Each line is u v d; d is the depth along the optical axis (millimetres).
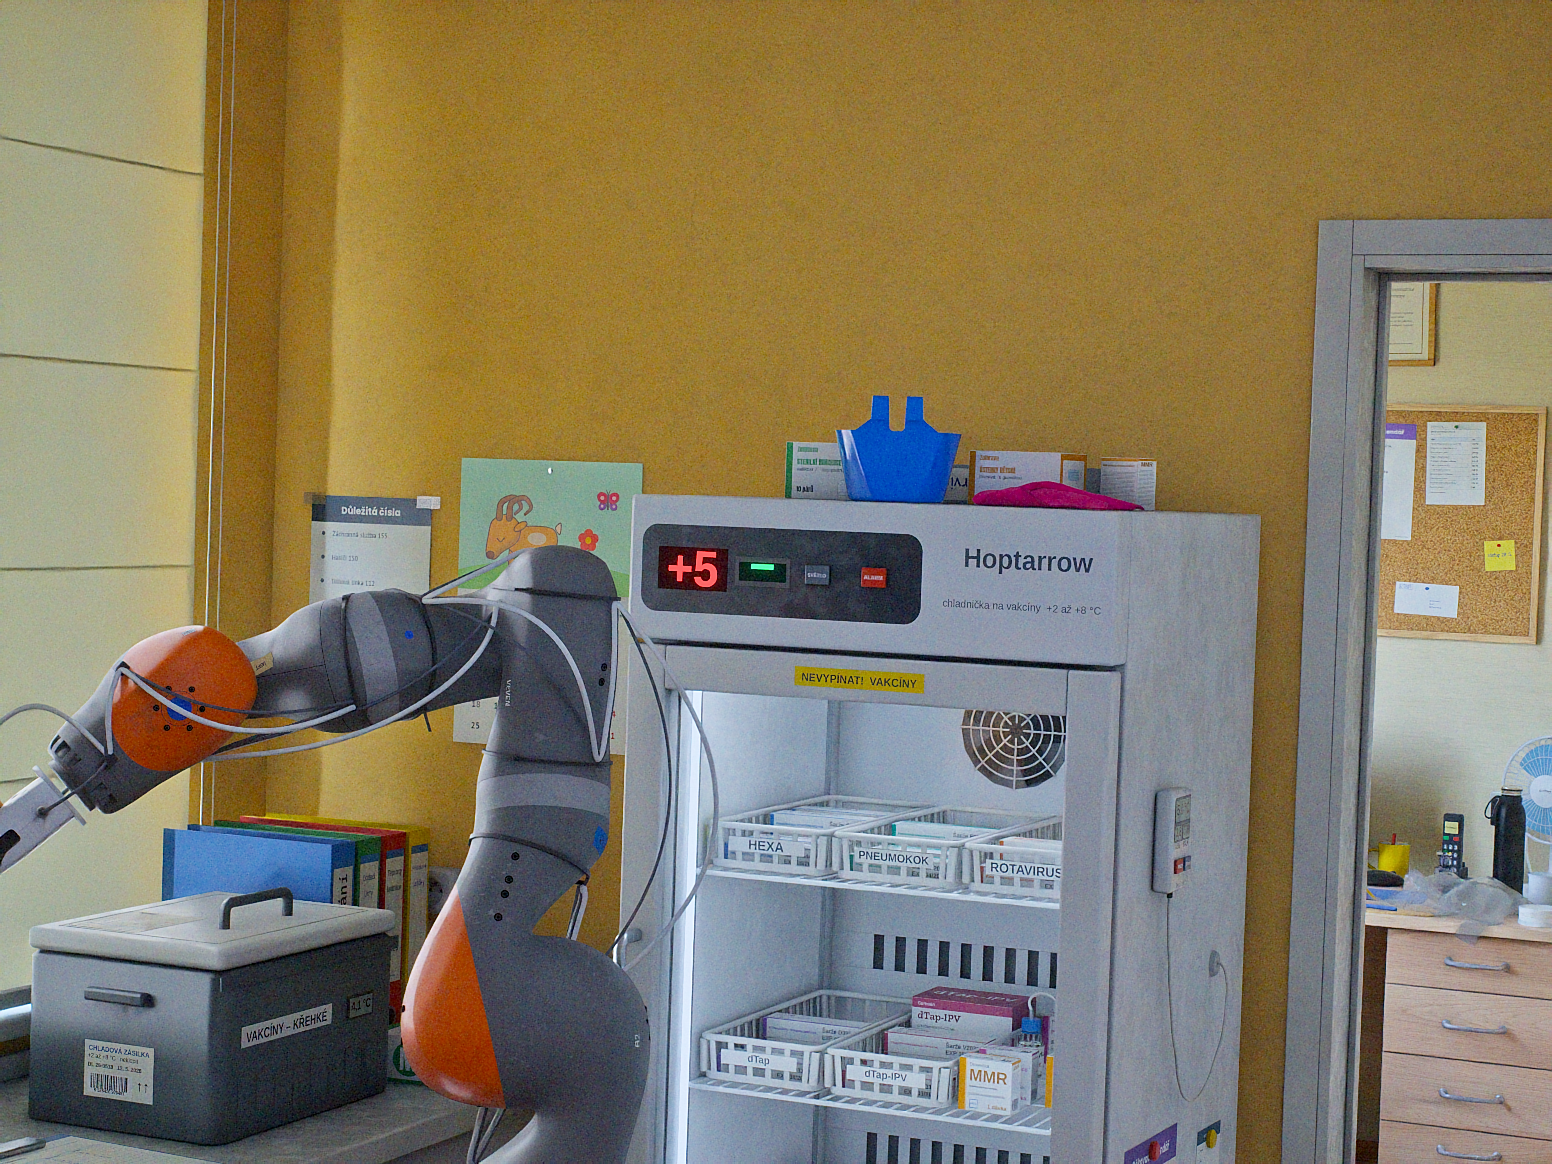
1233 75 3727
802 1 3979
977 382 3881
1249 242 3722
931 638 3211
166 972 3515
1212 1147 3563
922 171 3909
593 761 2870
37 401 3815
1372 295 3700
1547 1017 6479
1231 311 3733
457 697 2929
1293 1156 3704
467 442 4213
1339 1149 3748
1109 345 3802
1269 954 3726
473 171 4201
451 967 2779
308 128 4319
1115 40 3792
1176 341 3764
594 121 4117
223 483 4232
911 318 3919
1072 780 3145
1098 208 3806
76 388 3888
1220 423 3741
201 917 3719
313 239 4318
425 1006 2777
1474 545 7255
